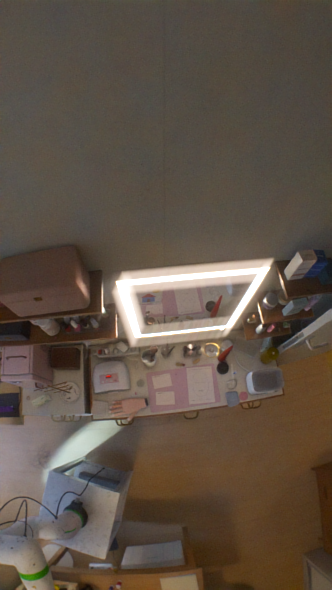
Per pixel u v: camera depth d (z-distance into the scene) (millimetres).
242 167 521
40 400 1281
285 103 379
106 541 1080
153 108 384
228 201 615
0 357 1471
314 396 2085
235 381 1440
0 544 594
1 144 387
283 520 1610
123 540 1563
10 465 1789
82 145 431
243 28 260
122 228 665
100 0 210
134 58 299
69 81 316
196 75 334
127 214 621
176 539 1575
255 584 1343
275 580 1344
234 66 319
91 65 299
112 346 1529
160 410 1368
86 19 232
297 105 381
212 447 1924
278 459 1857
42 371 1264
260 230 732
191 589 907
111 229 663
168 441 1948
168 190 566
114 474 1698
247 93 365
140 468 1847
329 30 241
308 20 233
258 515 1648
